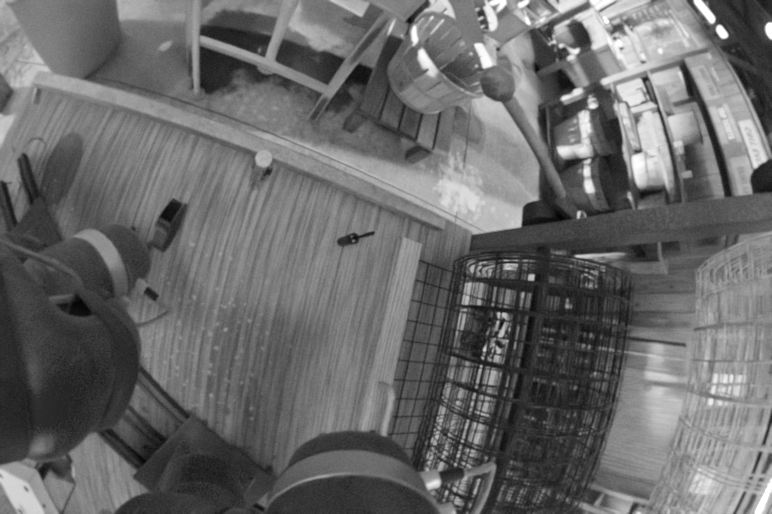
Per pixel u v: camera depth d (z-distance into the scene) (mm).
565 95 2174
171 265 335
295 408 416
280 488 85
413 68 1011
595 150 2053
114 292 161
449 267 601
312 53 1274
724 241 1174
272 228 420
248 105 1110
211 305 364
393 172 1502
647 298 1684
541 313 329
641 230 330
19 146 158
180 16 873
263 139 395
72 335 71
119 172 289
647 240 343
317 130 1288
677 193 1582
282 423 402
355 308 485
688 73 1165
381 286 514
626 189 2022
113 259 163
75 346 71
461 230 626
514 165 2107
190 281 350
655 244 1712
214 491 246
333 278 468
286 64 1201
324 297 458
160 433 293
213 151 372
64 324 69
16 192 166
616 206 2088
